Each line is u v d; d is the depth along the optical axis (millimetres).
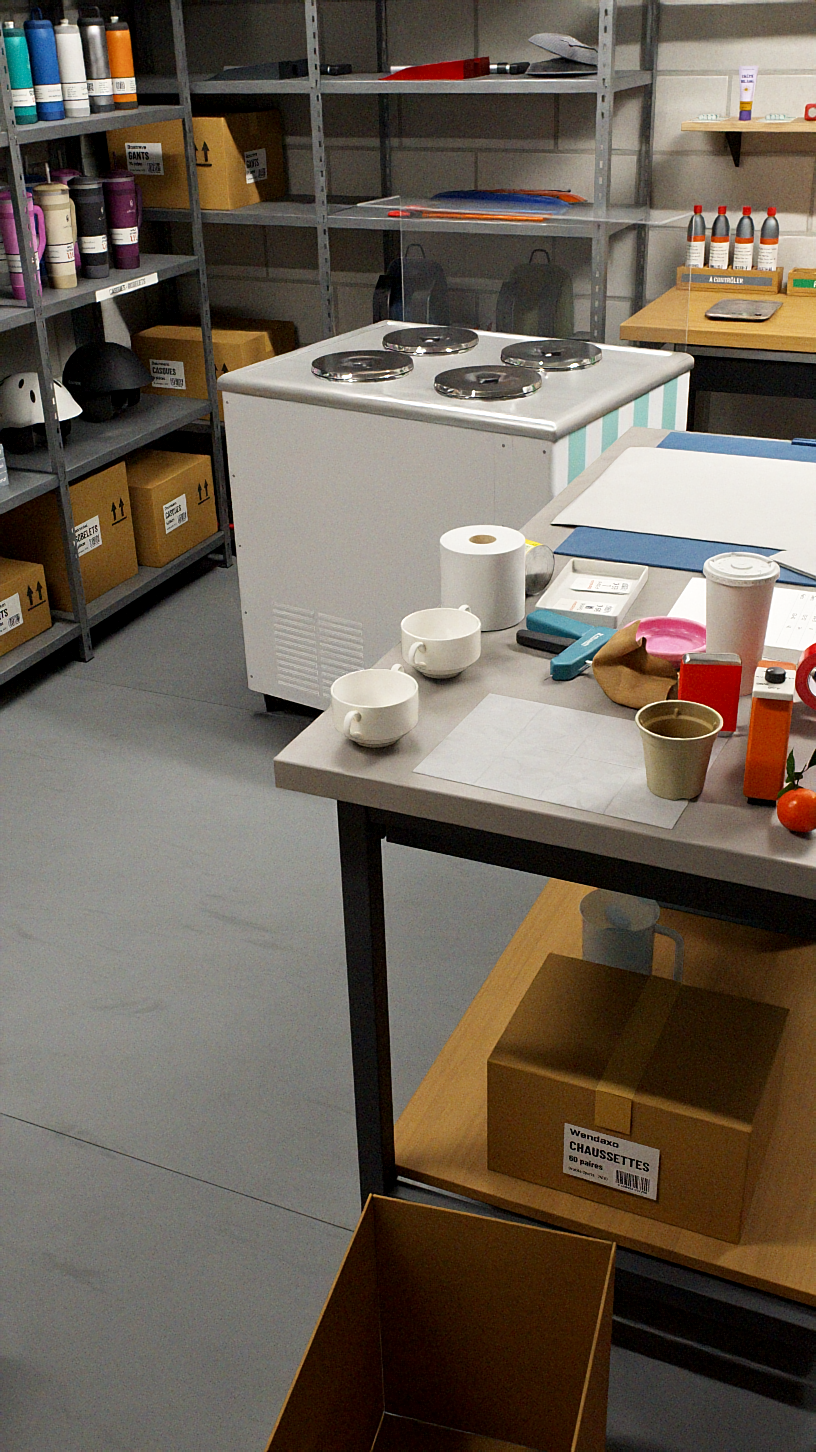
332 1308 1583
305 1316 2036
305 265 4700
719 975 2357
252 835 3207
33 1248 2161
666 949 2425
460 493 3075
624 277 4284
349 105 4402
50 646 3910
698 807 1532
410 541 3205
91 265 3956
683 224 4145
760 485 2473
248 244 4753
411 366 3296
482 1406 1821
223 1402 1915
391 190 4466
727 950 2418
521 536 1970
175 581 4617
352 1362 1695
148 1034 2600
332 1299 1579
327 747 1677
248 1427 1881
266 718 3724
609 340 4388
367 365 3308
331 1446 1642
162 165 4299
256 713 3751
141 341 4610
